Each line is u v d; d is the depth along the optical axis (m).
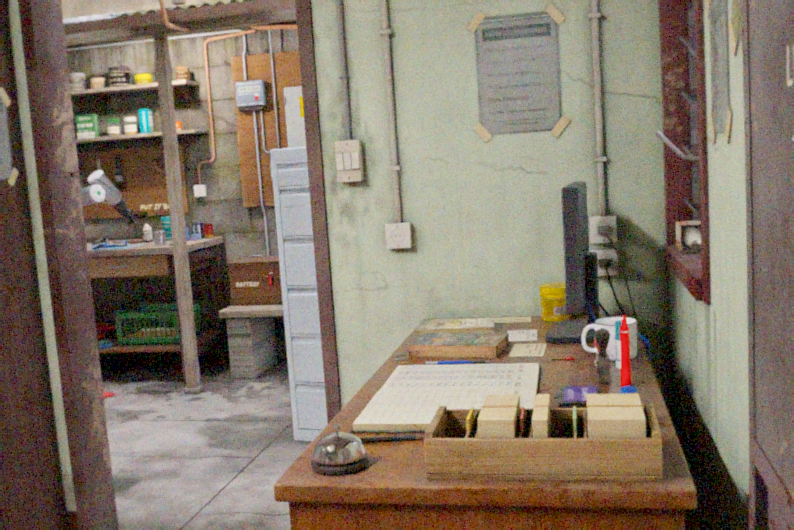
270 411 4.262
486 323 2.167
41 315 2.685
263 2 4.100
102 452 2.845
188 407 4.432
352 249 2.453
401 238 2.388
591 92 2.259
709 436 1.632
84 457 2.740
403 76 2.357
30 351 2.623
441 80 2.336
